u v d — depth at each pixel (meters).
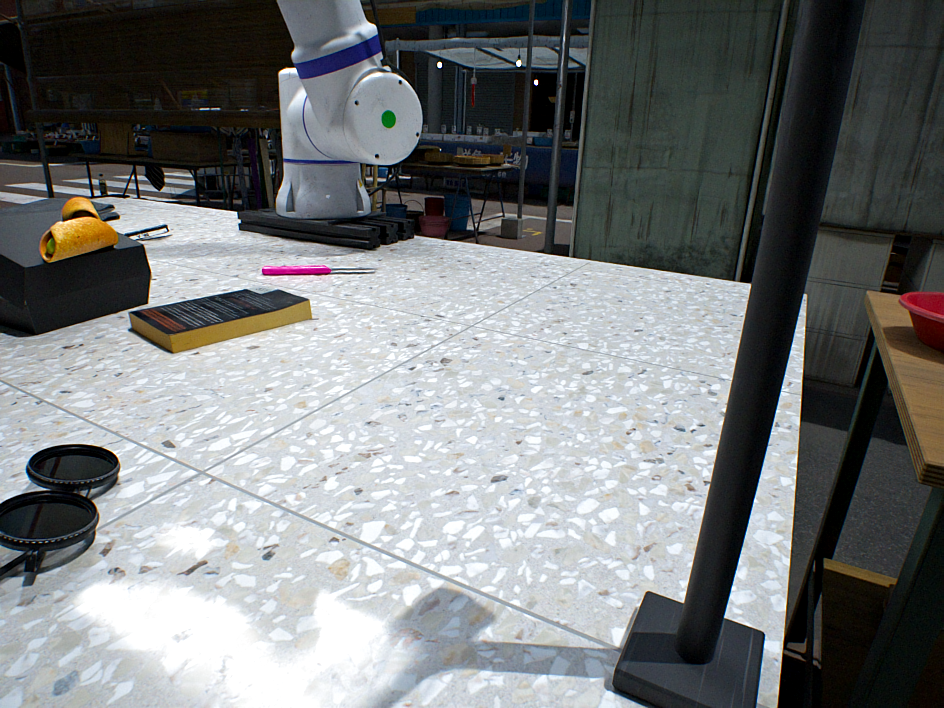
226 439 0.468
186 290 0.859
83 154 5.136
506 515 0.391
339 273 0.984
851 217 2.391
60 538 0.320
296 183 1.204
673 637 0.284
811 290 2.657
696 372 0.636
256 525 0.371
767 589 0.333
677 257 2.928
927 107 2.176
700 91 2.659
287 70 1.139
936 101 2.156
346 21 0.963
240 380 0.574
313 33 0.959
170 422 0.490
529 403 0.551
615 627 0.305
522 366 0.634
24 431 0.465
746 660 0.272
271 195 4.421
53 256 0.646
